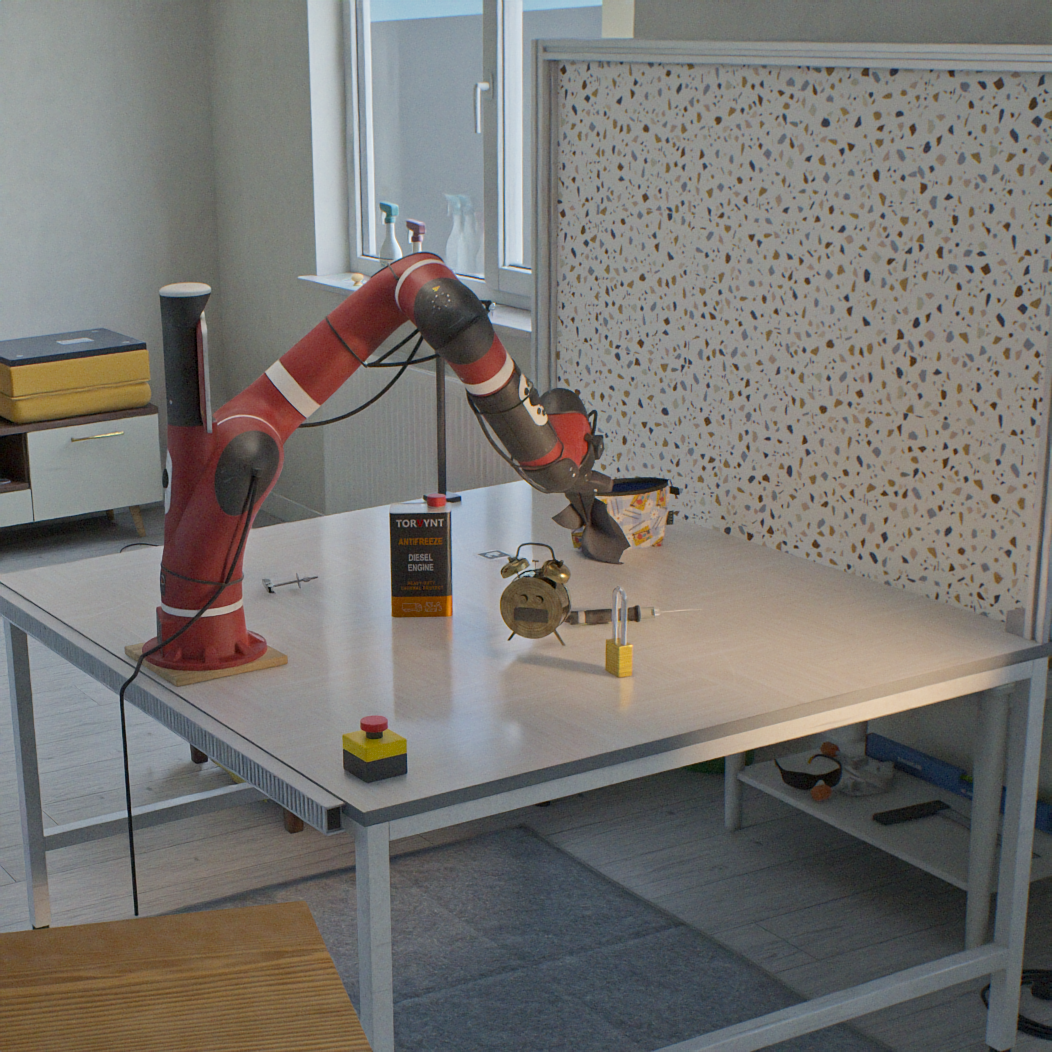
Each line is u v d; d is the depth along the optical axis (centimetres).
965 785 433.6
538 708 319.2
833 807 433.4
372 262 669.6
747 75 376.2
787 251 375.6
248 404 350.4
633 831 461.9
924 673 324.7
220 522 334.4
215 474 334.3
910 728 463.8
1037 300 327.1
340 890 440.1
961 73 332.1
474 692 327.6
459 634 355.7
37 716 554.4
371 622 364.8
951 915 414.5
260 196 706.7
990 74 326.9
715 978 394.0
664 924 416.7
